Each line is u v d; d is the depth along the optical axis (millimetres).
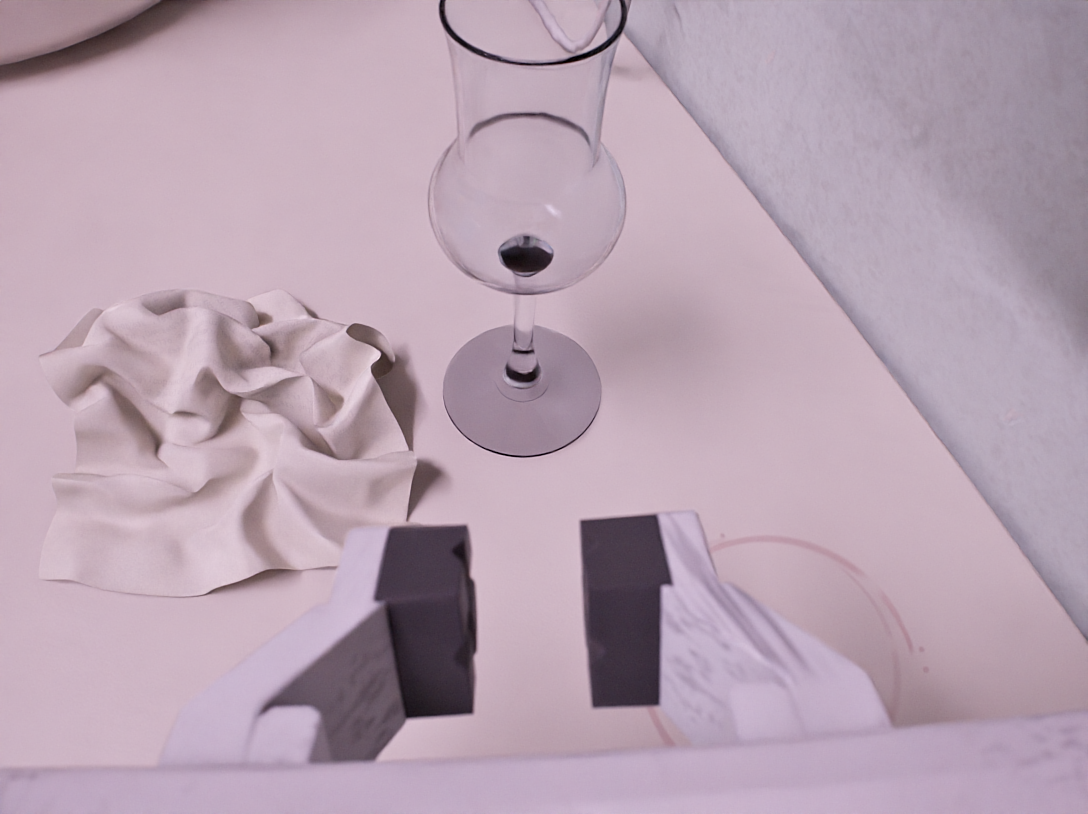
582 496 312
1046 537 304
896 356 349
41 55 422
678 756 69
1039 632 294
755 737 79
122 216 368
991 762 66
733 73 383
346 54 429
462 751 265
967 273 298
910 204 312
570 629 287
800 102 348
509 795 66
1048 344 275
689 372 341
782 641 91
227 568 282
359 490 293
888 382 344
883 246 333
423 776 68
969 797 63
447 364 337
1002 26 249
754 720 81
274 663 91
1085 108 234
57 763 255
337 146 395
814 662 88
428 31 441
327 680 94
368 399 302
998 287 287
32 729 260
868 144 321
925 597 298
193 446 312
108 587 282
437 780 68
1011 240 275
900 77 294
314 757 80
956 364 318
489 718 271
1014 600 299
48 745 258
